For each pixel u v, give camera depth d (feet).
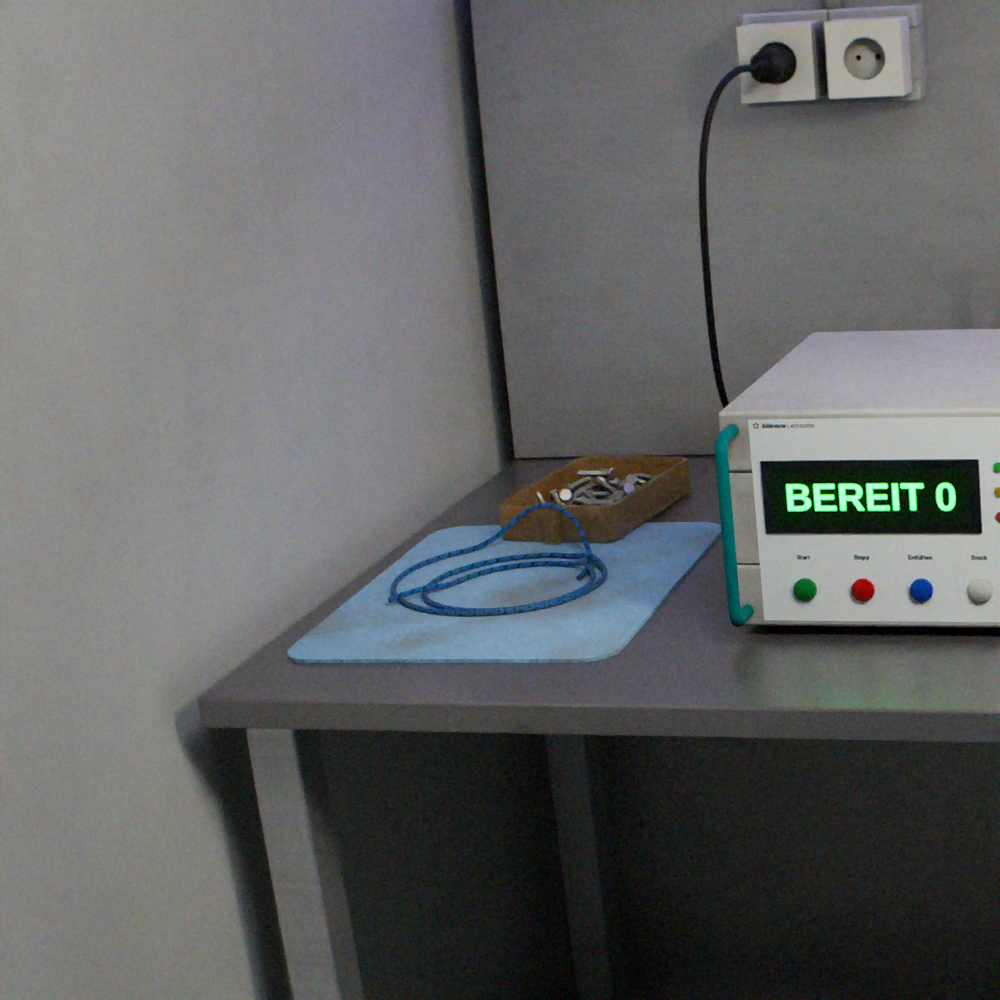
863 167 7.141
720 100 7.151
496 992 7.921
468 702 5.477
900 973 8.508
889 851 8.332
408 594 6.231
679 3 7.059
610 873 8.197
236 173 5.920
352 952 6.103
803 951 8.557
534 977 8.284
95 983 5.333
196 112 5.684
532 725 5.459
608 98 7.219
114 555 5.398
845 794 8.284
